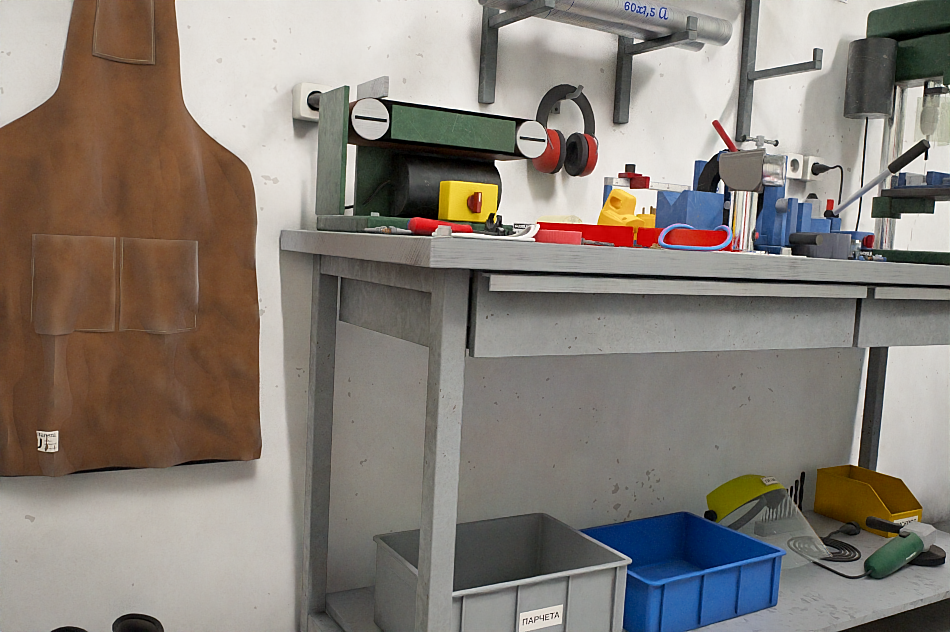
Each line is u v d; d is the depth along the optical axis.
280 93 1.644
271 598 1.743
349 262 1.488
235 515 1.687
